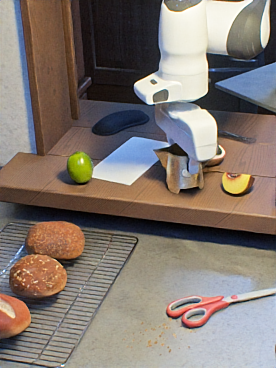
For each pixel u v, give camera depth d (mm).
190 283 1723
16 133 2037
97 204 1867
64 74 2079
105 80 4501
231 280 1724
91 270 1778
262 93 2434
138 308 1664
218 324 1611
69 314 1631
